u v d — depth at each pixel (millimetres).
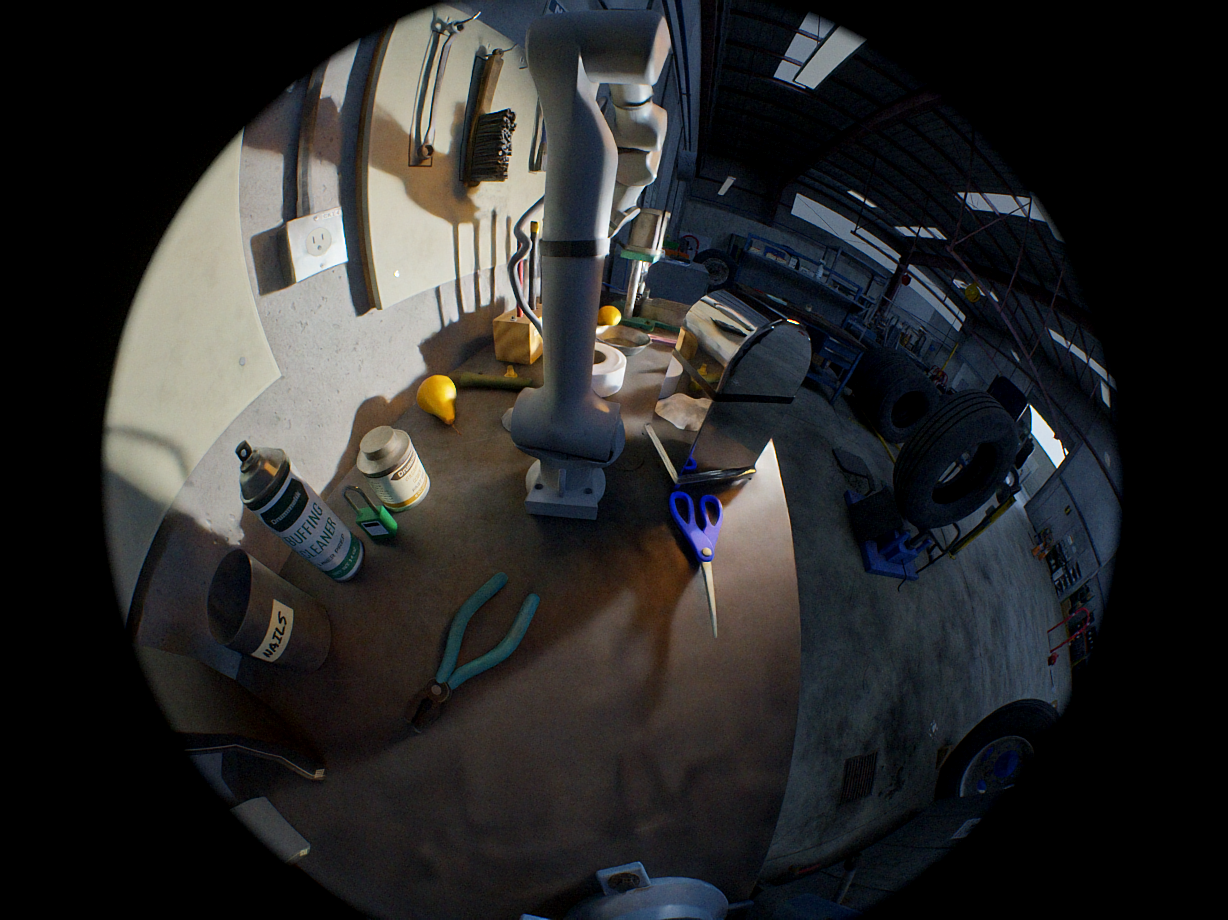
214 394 85
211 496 106
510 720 193
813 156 4335
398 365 417
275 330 156
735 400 300
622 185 278
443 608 252
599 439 278
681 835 118
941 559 1428
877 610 1132
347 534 237
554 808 136
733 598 306
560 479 313
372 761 117
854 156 3079
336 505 297
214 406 88
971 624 954
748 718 210
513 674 224
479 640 240
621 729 201
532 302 560
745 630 280
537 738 185
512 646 232
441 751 153
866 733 653
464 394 493
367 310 298
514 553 310
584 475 341
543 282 172
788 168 6498
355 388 336
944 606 1113
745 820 123
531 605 261
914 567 1286
